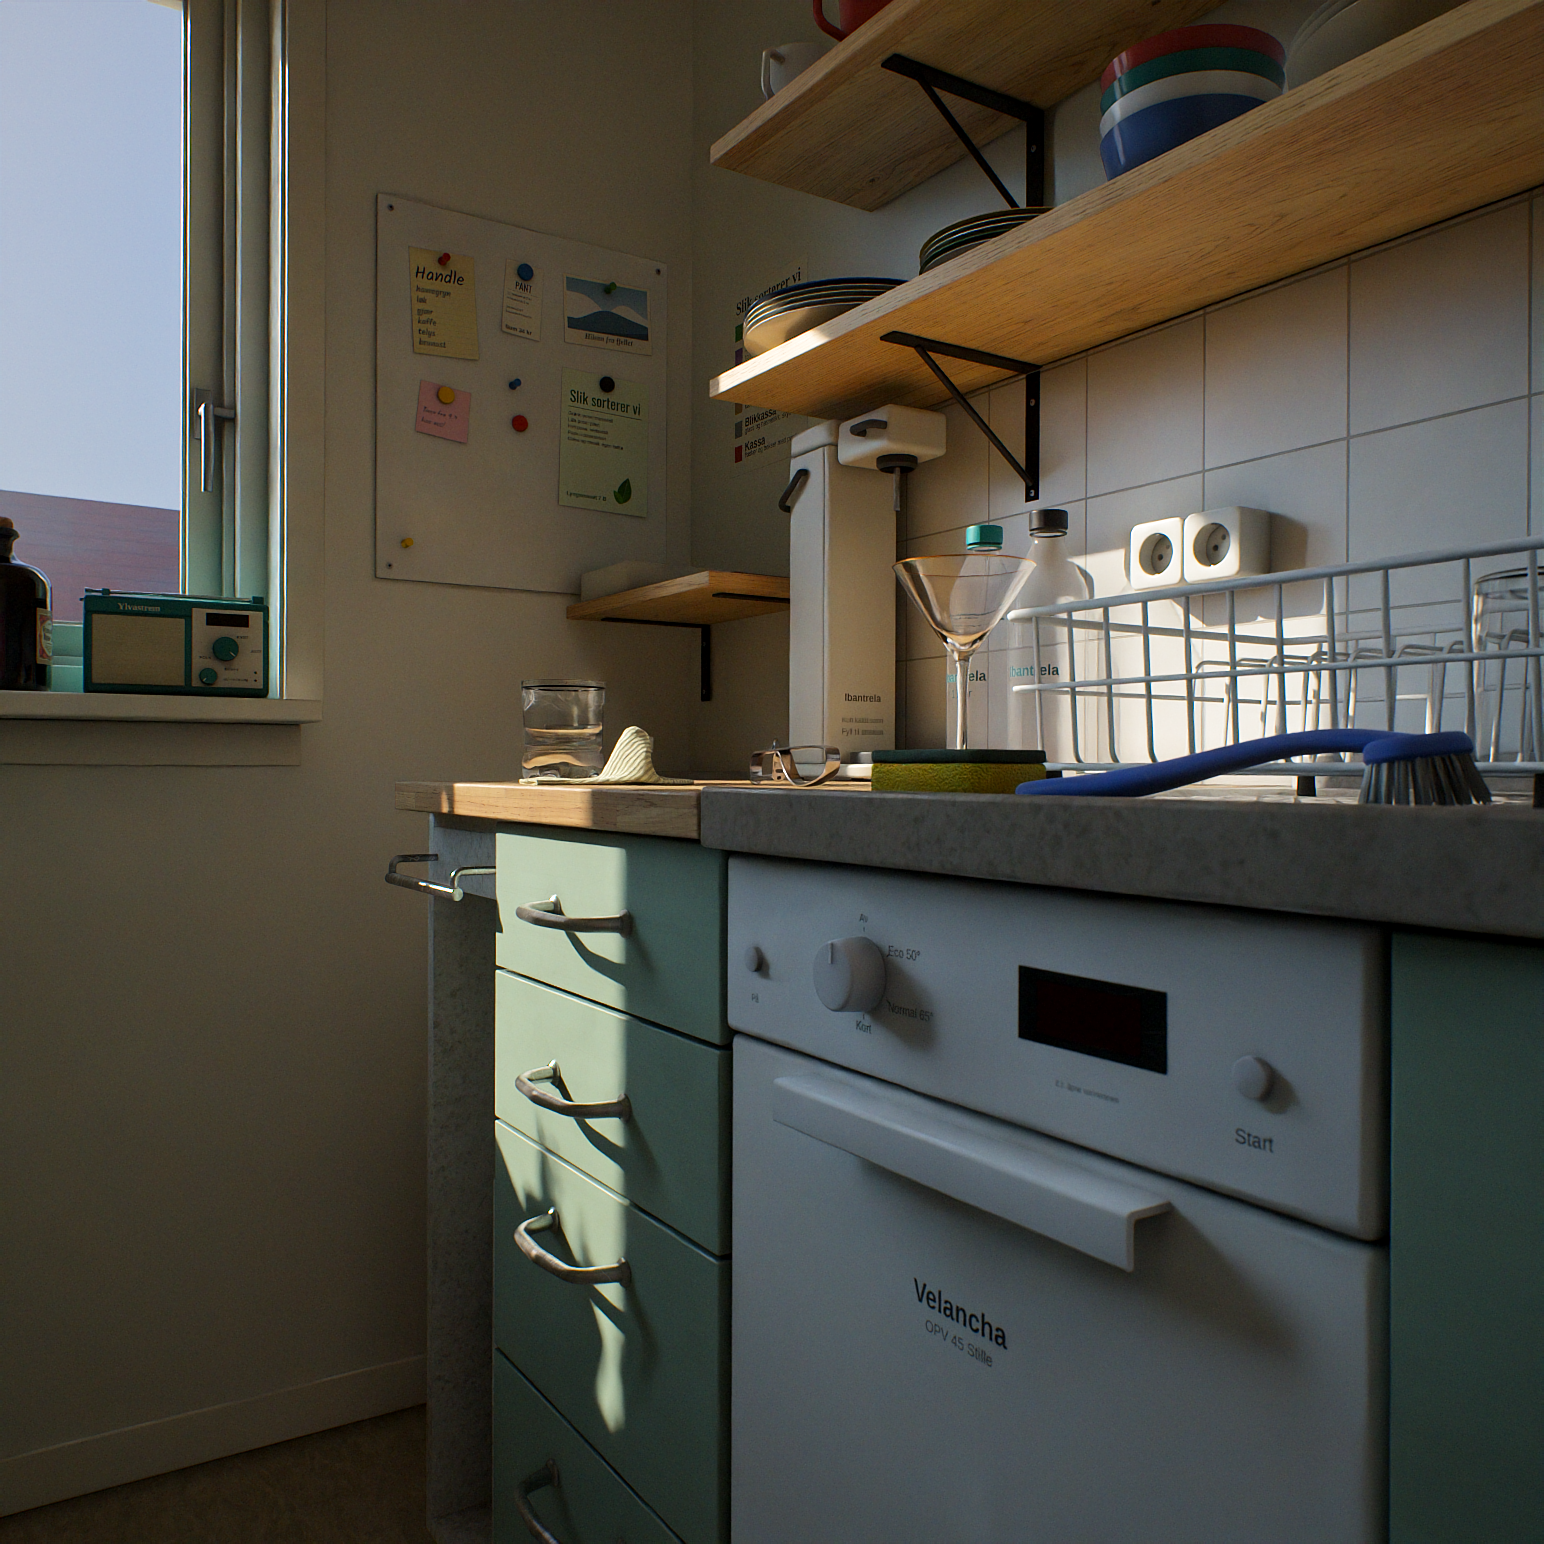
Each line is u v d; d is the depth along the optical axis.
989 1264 0.617
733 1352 0.815
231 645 1.612
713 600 1.728
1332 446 1.114
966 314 1.253
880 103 1.398
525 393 1.921
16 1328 1.578
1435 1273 0.429
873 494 1.556
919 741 1.582
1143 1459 0.538
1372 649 0.818
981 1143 0.606
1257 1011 0.487
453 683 1.874
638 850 0.919
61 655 1.714
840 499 1.531
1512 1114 0.408
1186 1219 0.519
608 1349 0.958
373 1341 1.814
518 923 1.109
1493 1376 0.413
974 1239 0.626
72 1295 1.611
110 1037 1.633
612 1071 0.954
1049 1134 0.581
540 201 1.945
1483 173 0.953
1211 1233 0.509
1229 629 0.707
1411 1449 0.436
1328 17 0.869
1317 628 1.125
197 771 1.687
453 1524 1.353
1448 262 1.028
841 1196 0.718
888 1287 0.682
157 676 1.584
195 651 1.605
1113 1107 0.547
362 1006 1.805
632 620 1.947
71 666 1.674
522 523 1.919
